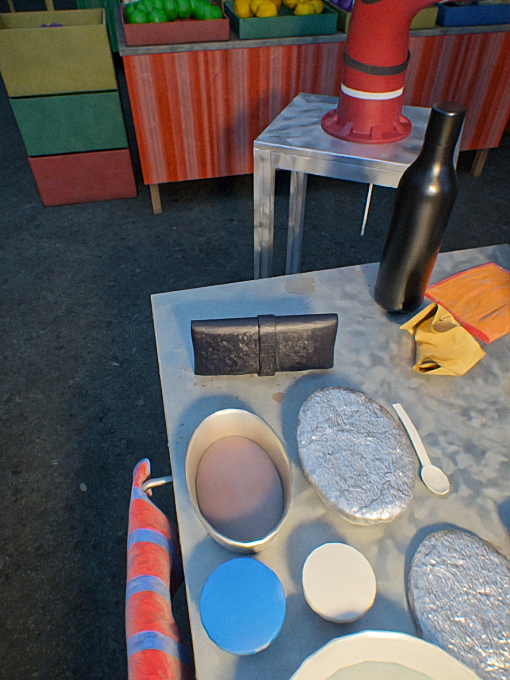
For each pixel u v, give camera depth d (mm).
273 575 386
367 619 403
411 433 524
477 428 540
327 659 333
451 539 437
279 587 380
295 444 525
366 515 422
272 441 491
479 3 2135
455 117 497
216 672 376
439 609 396
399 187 569
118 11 2359
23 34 1989
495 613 395
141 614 439
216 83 2034
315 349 565
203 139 2185
